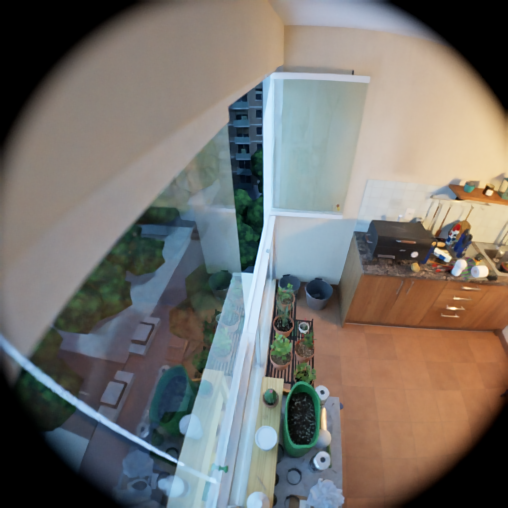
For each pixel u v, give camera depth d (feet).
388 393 7.085
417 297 7.364
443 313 7.704
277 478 3.458
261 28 2.232
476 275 6.432
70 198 0.433
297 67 5.448
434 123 5.748
